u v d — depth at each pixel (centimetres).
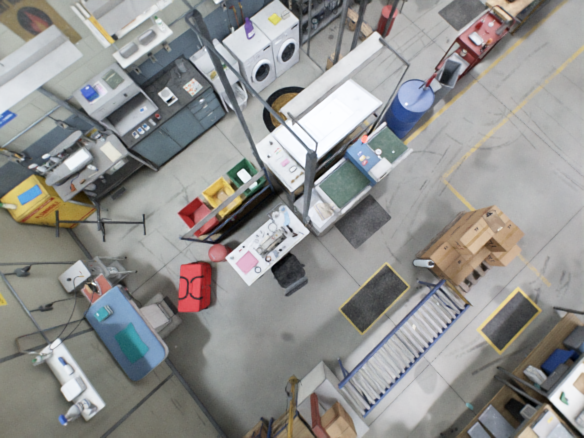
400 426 383.7
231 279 417.8
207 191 358.1
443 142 453.2
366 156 347.6
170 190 441.3
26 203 347.3
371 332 404.4
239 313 409.5
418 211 434.2
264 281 417.1
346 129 349.1
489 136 454.6
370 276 417.8
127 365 314.3
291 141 354.9
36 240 355.0
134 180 444.3
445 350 400.0
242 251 349.2
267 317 408.5
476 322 406.2
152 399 324.0
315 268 420.1
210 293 411.9
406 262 421.1
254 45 388.1
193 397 383.2
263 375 395.3
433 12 494.4
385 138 378.1
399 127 414.2
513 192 438.7
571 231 428.0
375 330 404.9
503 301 411.0
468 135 455.1
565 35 485.6
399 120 398.1
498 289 413.9
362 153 347.8
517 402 356.8
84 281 320.9
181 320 404.3
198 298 375.1
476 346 400.7
